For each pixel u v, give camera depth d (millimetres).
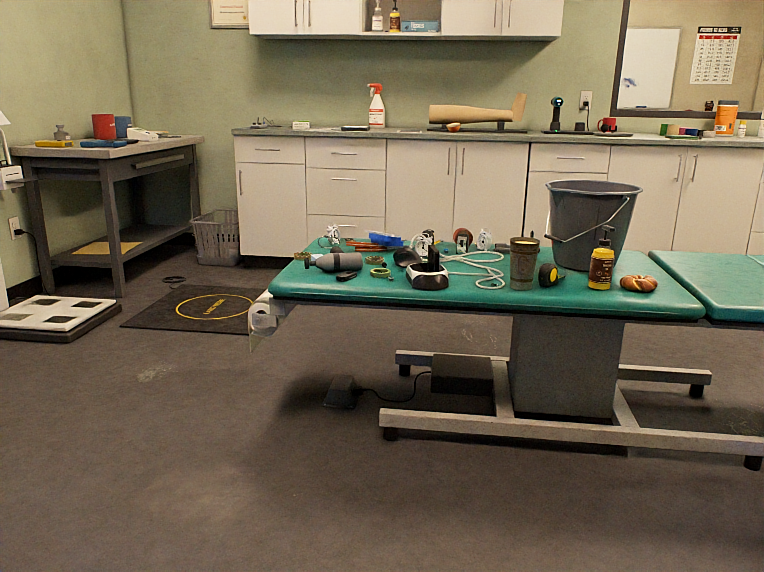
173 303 3316
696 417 2239
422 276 1826
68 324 2839
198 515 1676
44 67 3427
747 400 2373
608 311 1758
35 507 1697
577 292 1824
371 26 3991
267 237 3917
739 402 2356
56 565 1492
